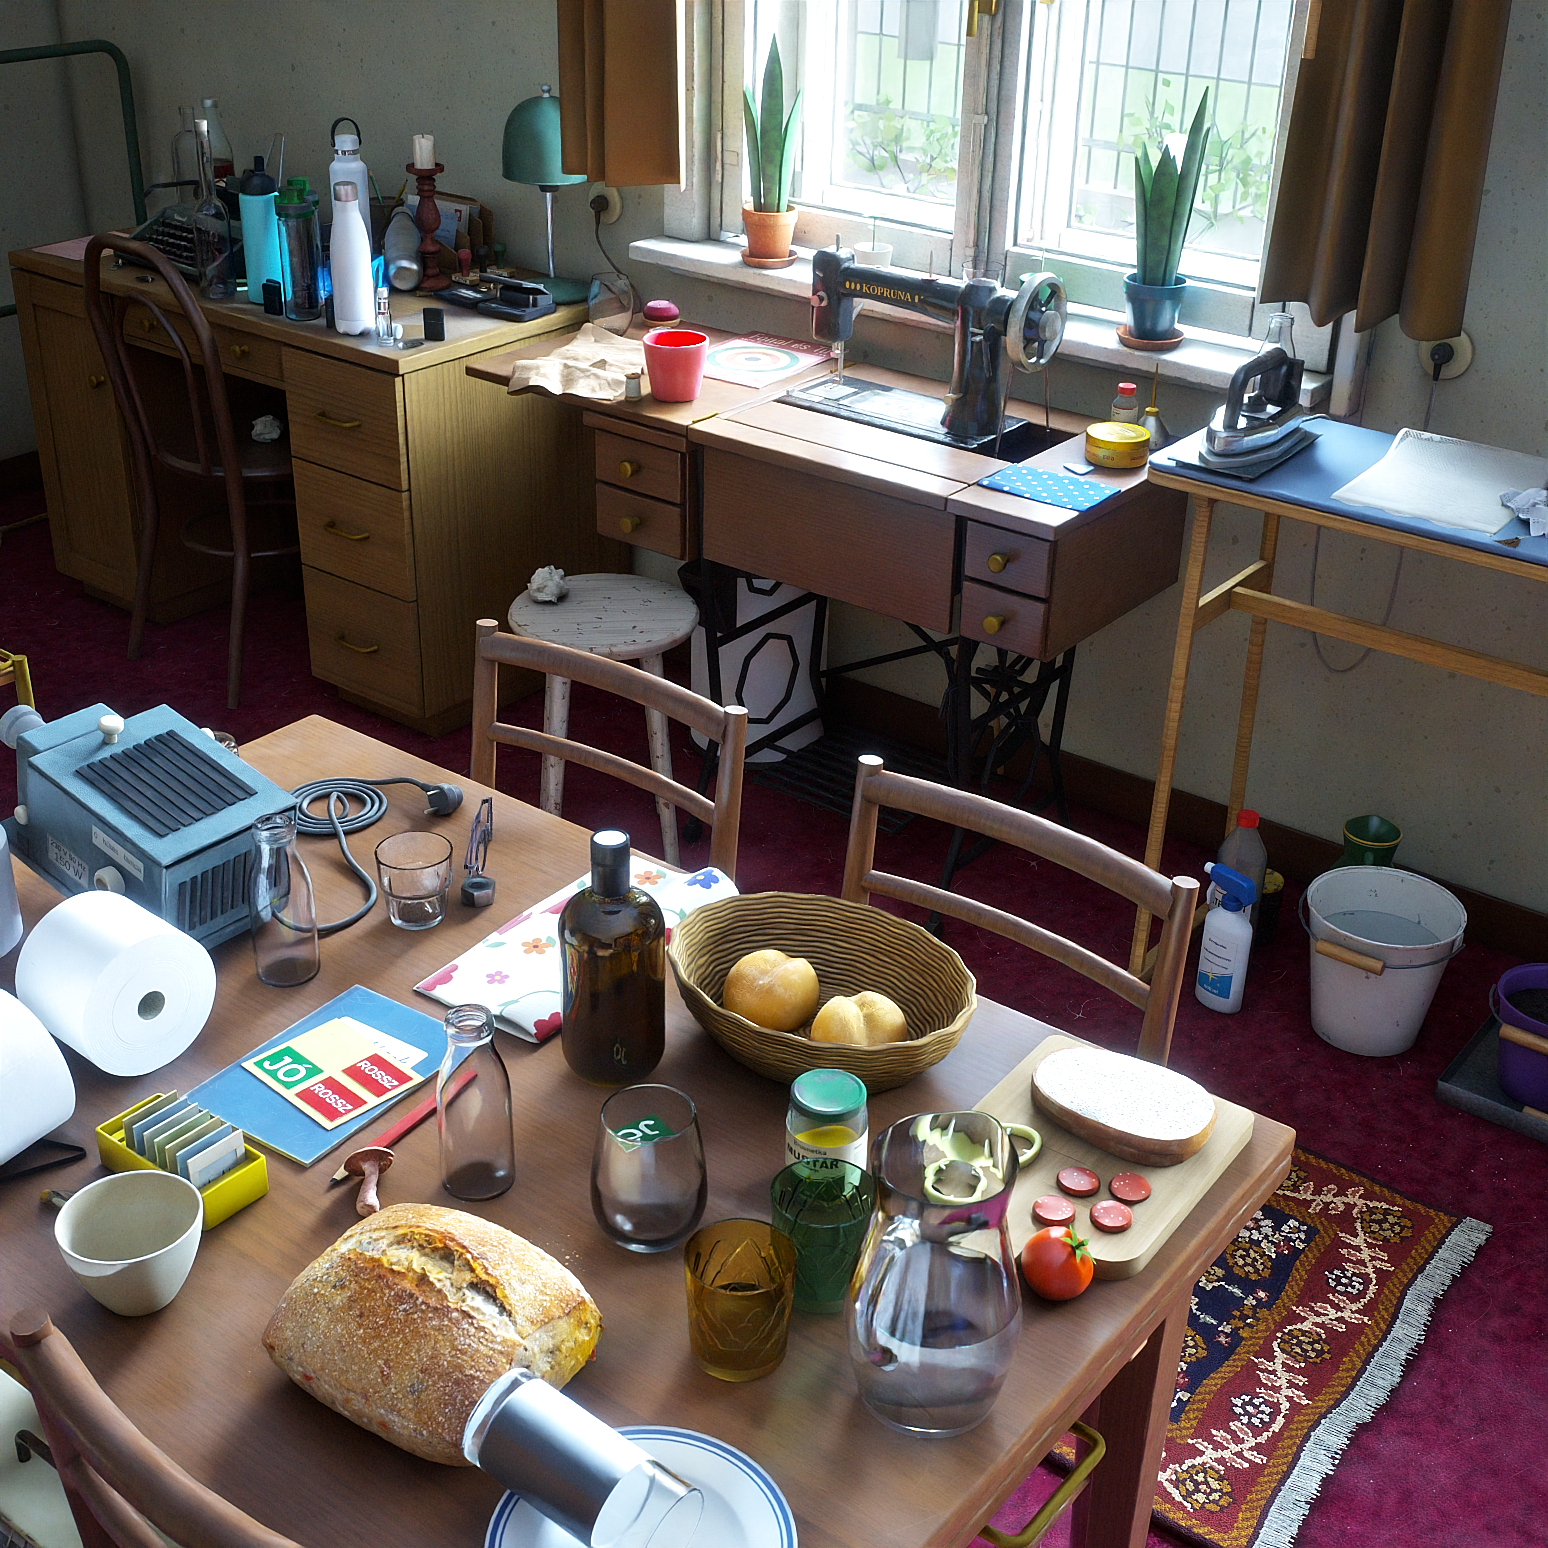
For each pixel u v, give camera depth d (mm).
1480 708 3200
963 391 3161
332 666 3947
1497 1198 2767
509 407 3780
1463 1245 2664
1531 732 3162
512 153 3742
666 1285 1476
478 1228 1384
